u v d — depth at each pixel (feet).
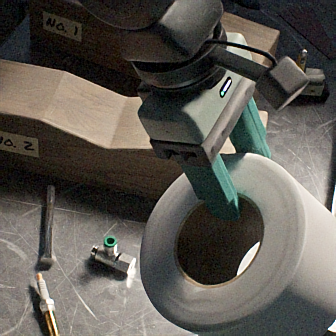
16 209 2.736
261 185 1.960
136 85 3.270
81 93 2.803
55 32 3.311
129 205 2.805
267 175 1.963
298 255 1.818
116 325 2.448
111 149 2.688
